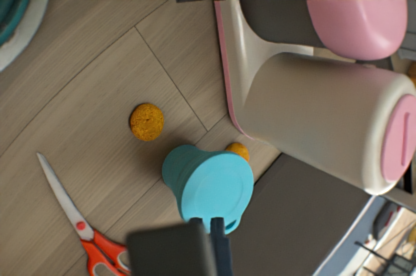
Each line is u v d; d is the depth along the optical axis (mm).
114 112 330
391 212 2757
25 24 215
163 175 378
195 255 88
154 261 88
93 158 332
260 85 343
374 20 219
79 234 337
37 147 294
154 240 90
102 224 358
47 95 286
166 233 90
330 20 232
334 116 264
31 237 311
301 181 519
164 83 352
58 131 303
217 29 366
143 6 312
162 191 390
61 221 328
